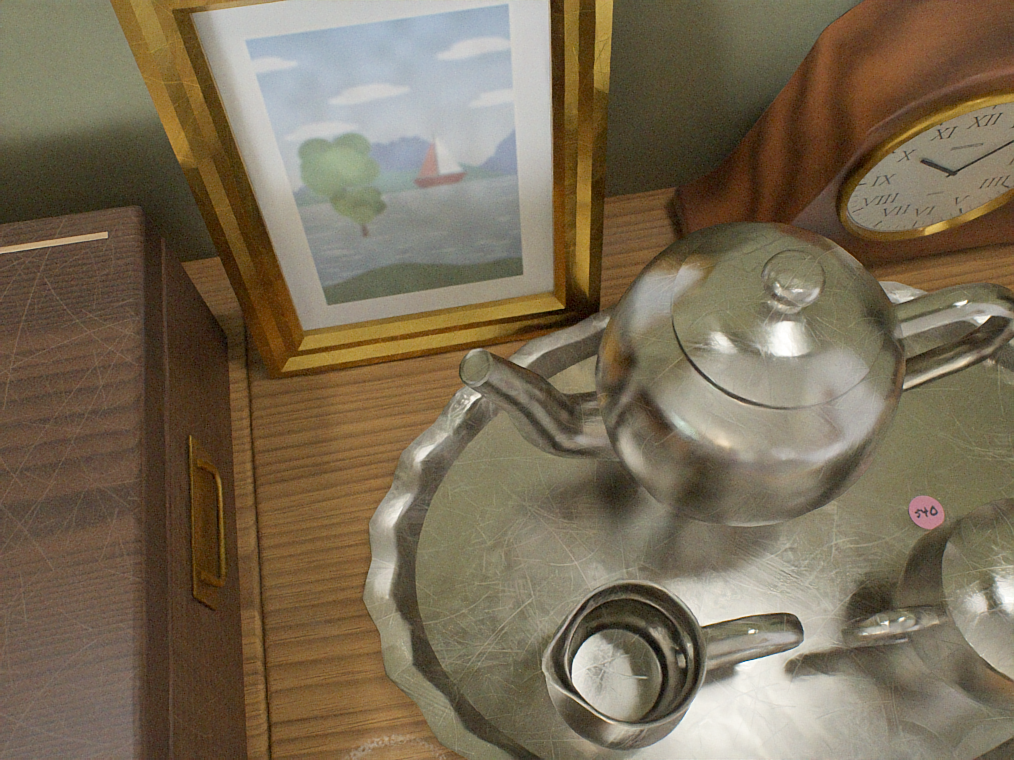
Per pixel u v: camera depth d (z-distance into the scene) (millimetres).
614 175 580
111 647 346
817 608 481
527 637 476
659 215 591
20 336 403
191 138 404
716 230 407
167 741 353
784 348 354
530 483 512
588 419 438
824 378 355
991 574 382
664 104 527
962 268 571
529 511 505
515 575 490
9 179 491
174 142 405
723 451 370
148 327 411
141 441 383
